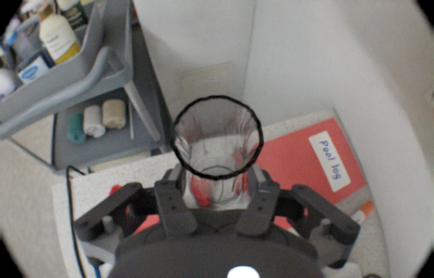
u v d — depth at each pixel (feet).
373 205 0.998
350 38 0.977
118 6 1.912
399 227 0.844
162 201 0.334
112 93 2.836
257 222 0.270
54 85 1.210
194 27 2.074
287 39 1.680
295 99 1.900
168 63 2.433
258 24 2.118
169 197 0.348
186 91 2.974
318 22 1.199
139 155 3.345
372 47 0.838
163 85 2.750
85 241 0.257
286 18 1.560
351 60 1.043
